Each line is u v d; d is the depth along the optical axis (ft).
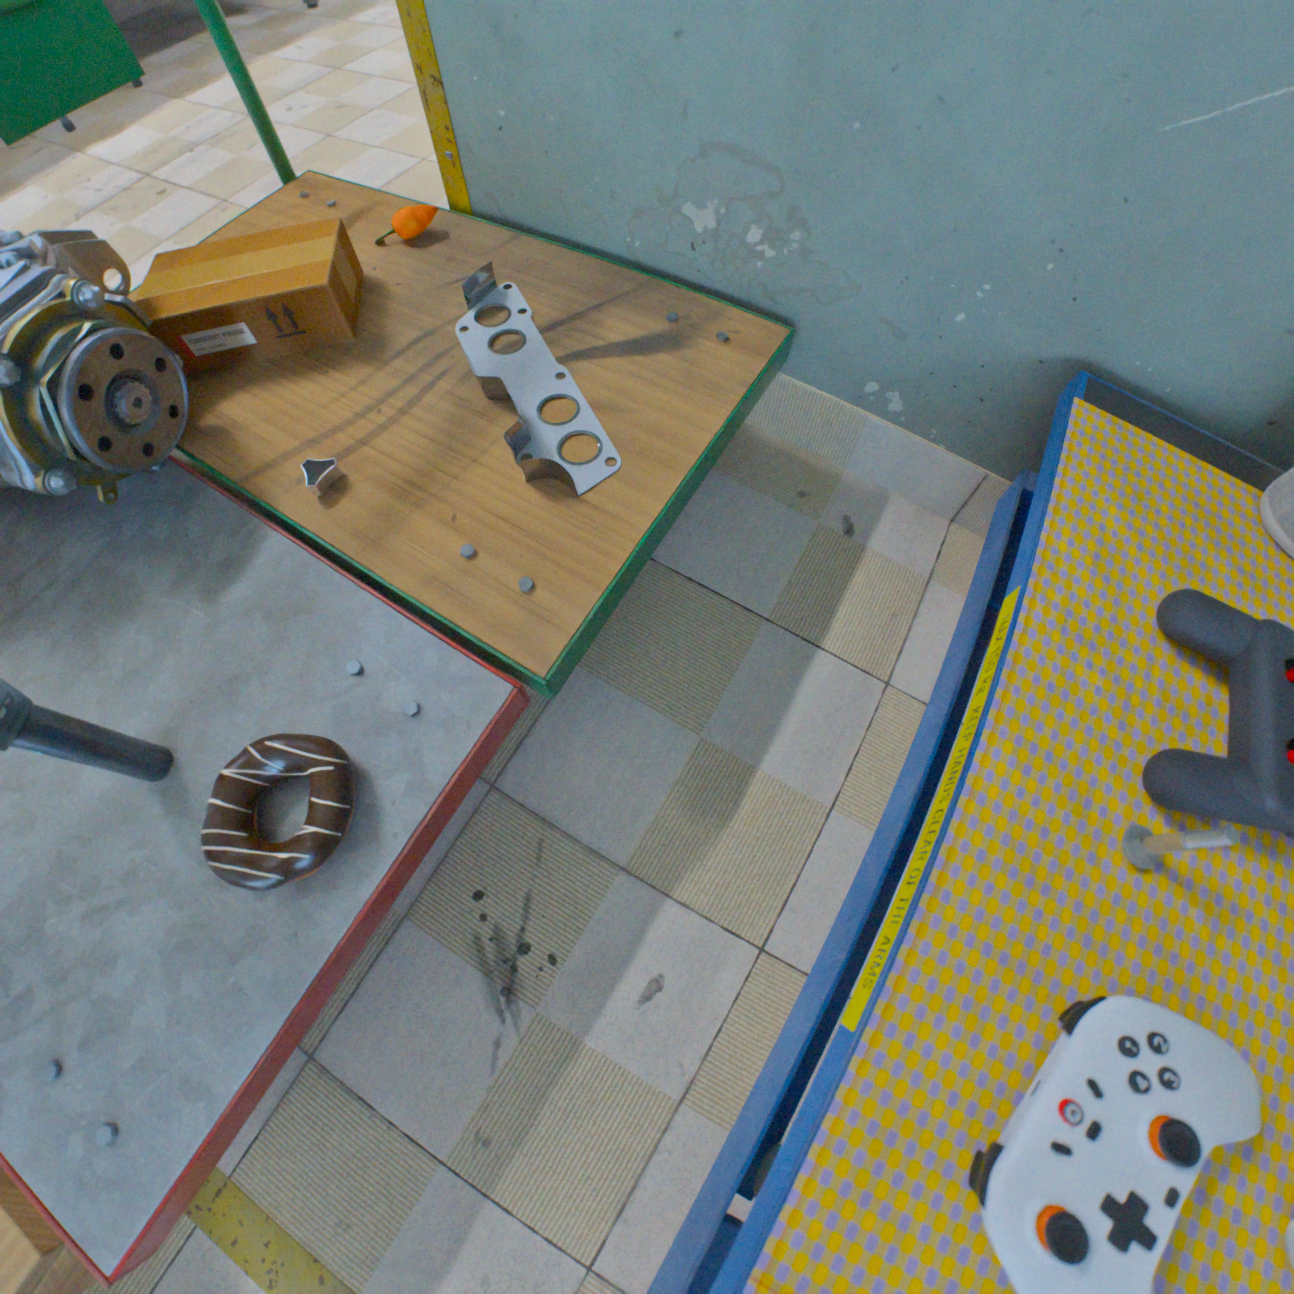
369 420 1.800
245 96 2.147
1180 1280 0.688
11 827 1.240
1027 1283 0.625
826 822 1.879
